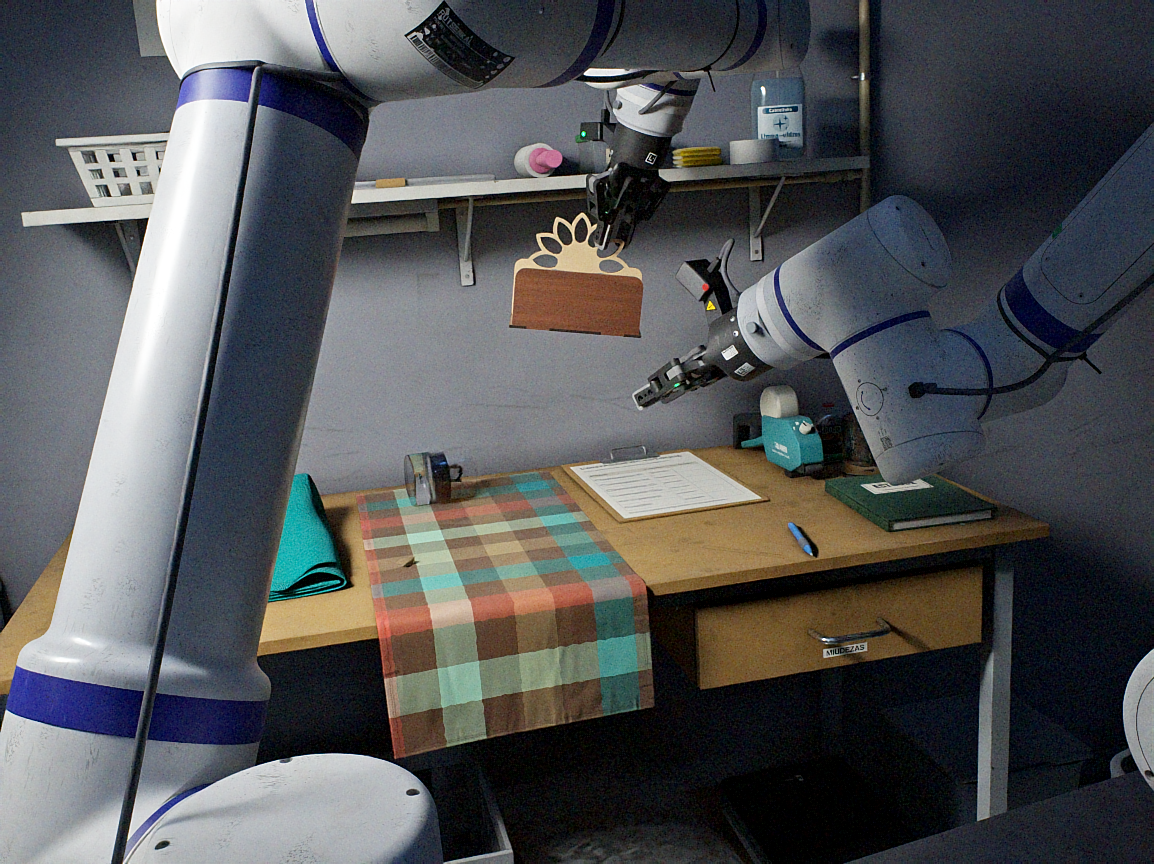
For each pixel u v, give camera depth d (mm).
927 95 1936
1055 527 2187
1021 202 2021
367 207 1684
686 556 1425
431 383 1842
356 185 1547
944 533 1446
